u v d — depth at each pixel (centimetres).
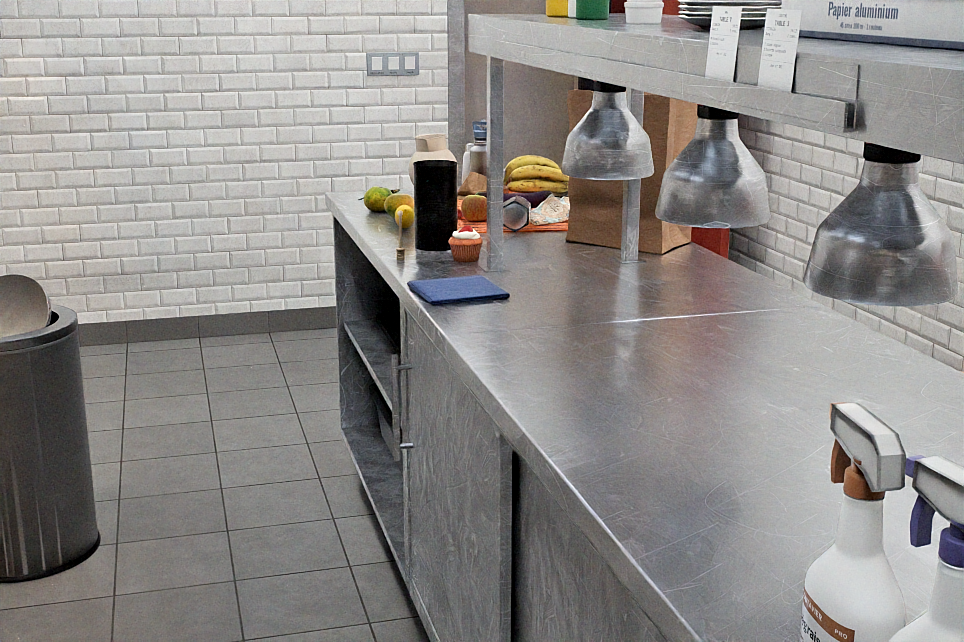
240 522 341.3
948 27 123.6
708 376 186.9
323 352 496.3
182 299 510.6
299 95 500.6
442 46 510.9
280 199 510.2
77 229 491.5
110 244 496.6
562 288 239.9
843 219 139.9
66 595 300.9
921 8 127.5
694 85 142.0
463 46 512.8
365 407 366.8
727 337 207.2
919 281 135.9
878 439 93.6
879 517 96.9
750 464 153.1
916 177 138.8
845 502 97.6
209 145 496.4
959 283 367.7
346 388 363.5
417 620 289.2
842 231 139.0
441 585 238.6
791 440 161.0
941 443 160.0
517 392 179.7
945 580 86.2
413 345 248.6
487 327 213.1
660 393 179.2
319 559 319.5
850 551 97.5
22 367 294.6
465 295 230.4
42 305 306.0
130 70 480.4
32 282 310.0
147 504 352.9
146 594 301.4
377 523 340.6
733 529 135.0
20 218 484.5
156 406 433.7
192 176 497.9
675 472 150.6
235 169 501.8
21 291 309.5
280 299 521.9
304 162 508.6
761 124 480.9
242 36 488.2
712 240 487.8
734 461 154.0
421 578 258.8
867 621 95.5
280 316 523.1
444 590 236.1
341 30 498.0
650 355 197.3
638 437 162.1
